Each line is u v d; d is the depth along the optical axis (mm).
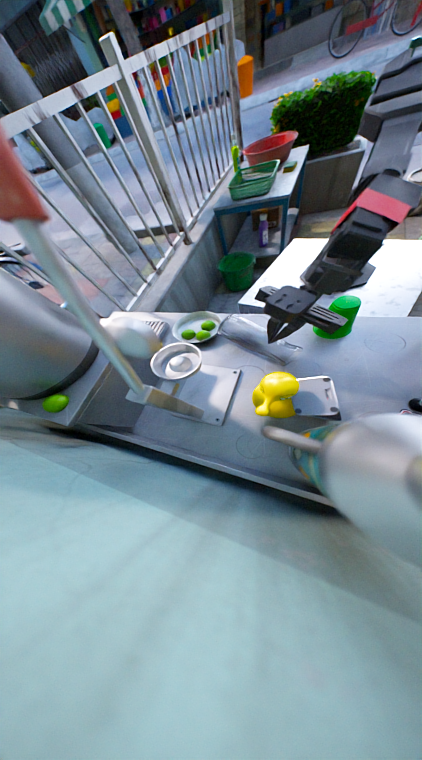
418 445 114
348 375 414
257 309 694
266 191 1200
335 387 409
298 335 493
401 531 107
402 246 637
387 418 147
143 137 845
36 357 296
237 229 1908
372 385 393
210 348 545
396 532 109
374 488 116
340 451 142
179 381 518
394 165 228
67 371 345
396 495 106
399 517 105
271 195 1192
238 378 471
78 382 367
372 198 214
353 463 131
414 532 102
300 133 1517
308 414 292
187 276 1299
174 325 587
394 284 576
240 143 1655
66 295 141
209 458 380
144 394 238
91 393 353
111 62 678
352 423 156
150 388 241
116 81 715
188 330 567
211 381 482
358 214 212
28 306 279
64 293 140
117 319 194
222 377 479
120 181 795
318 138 1521
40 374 315
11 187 99
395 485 108
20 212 105
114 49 653
